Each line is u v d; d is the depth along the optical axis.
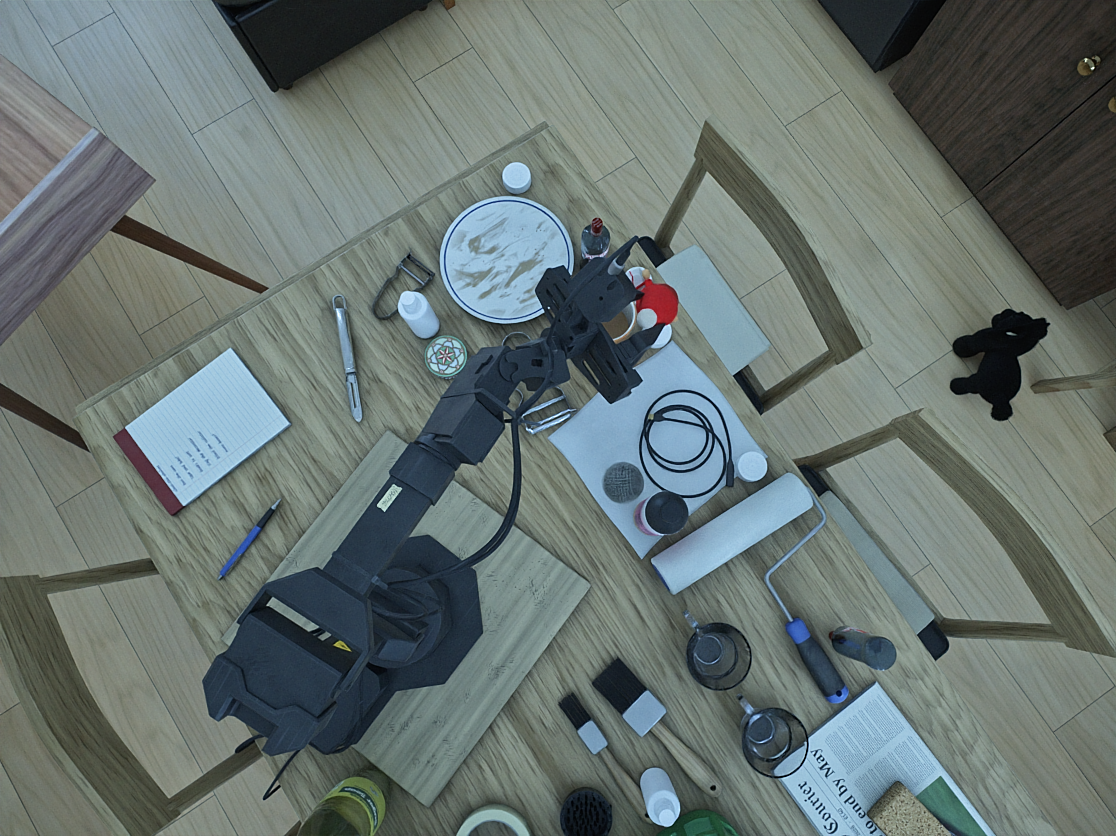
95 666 1.723
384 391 1.060
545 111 1.939
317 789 0.979
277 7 1.671
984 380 1.722
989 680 1.725
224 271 1.633
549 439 1.049
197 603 1.015
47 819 1.672
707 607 1.016
